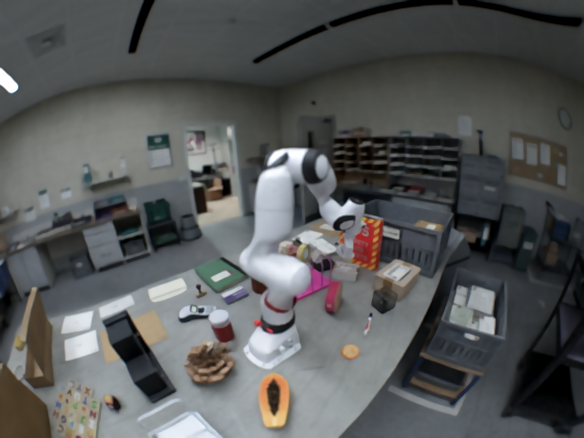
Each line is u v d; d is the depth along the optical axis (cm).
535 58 73.0
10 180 121.9
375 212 159.0
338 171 399.4
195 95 354.2
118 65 197.0
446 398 77.5
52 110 170.8
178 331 75.6
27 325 24.6
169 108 327.2
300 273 55.2
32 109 130.9
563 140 94.3
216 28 184.6
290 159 59.3
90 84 209.3
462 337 72.4
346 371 57.3
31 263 146.5
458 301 100.4
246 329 79.0
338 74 359.1
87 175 235.4
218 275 114.7
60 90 163.4
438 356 82.0
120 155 286.5
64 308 151.3
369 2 137.7
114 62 183.1
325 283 104.9
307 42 245.0
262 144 472.3
